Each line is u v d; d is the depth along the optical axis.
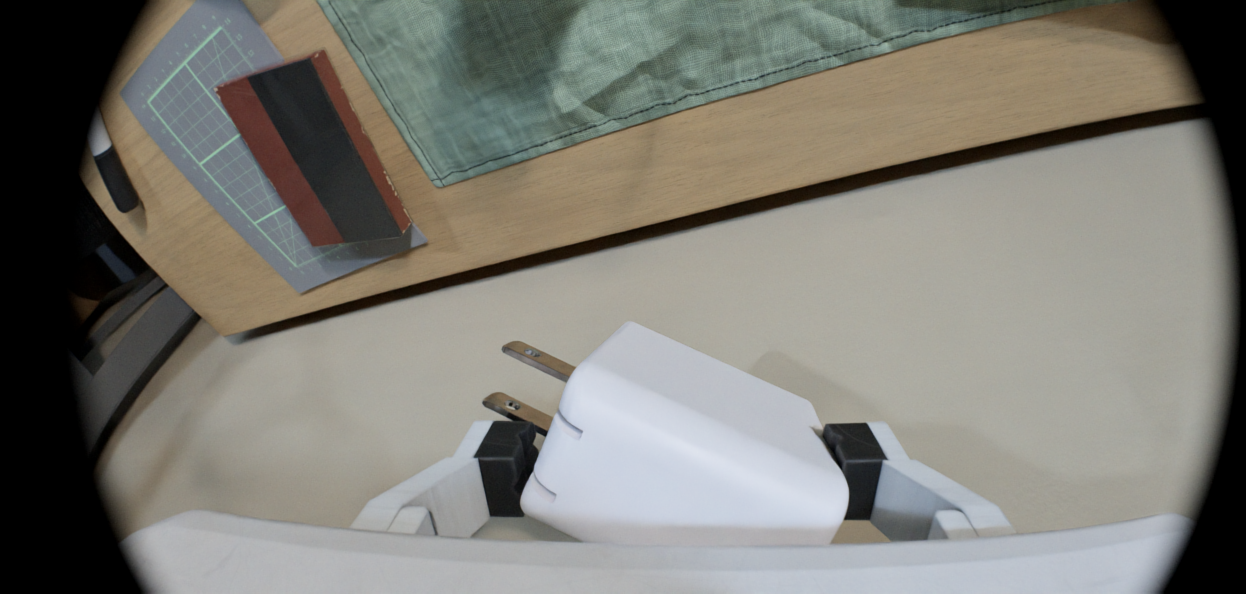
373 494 0.243
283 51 0.241
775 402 0.139
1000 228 0.230
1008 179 0.252
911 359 0.198
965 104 0.235
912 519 0.103
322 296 0.366
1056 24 0.204
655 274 0.296
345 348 0.359
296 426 0.309
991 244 0.225
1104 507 0.134
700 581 0.071
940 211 0.253
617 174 0.279
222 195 0.304
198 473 0.310
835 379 0.203
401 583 0.071
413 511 0.095
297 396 0.335
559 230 0.308
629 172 0.277
